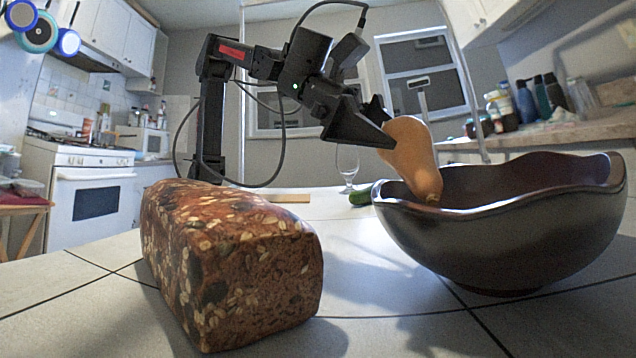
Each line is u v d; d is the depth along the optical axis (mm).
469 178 258
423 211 150
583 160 132
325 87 343
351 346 105
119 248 285
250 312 128
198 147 576
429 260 138
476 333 82
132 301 165
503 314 88
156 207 246
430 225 141
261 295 138
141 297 175
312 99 346
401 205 171
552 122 621
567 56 770
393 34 2559
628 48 471
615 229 65
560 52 815
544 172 175
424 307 126
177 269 166
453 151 1047
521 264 86
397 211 174
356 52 333
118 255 262
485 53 2088
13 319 101
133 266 238
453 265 120
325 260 262
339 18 2839
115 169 1499
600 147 305
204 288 129
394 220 176
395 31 2547
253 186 423
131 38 2551
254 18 3040
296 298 146
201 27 3286
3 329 89
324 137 274
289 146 2315
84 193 1595
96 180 1316
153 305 164
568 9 764
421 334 99
